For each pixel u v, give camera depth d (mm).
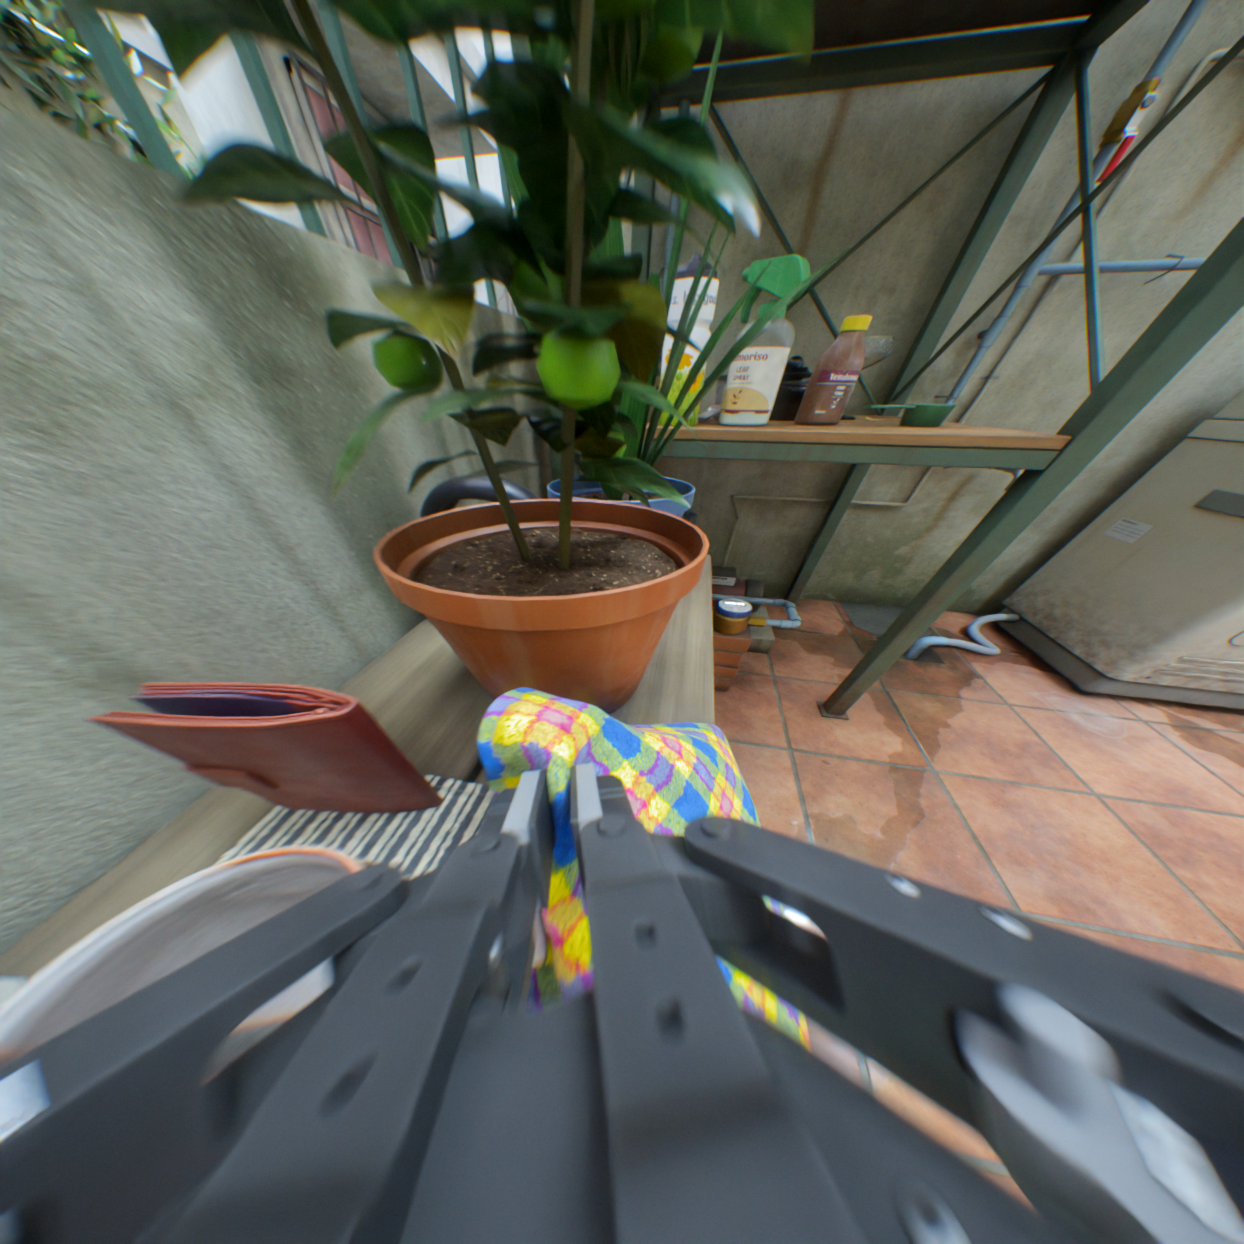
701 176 73
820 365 546
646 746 155
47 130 140
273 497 240
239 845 194
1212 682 892
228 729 128
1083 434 455
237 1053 120
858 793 775
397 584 165
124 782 195
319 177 109
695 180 149
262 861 110
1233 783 802
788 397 663
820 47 615
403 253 128
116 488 173
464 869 62
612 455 196
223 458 210
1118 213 720
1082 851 679
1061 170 697
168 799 215
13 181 135
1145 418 929
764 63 640
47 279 146
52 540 158
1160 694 959
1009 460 491
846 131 709
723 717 955
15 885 166
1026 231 755
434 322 112
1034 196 723
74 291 152
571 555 238
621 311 101
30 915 172
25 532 152
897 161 723
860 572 1387
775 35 93
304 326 239
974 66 615
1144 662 891
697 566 182
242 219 199
